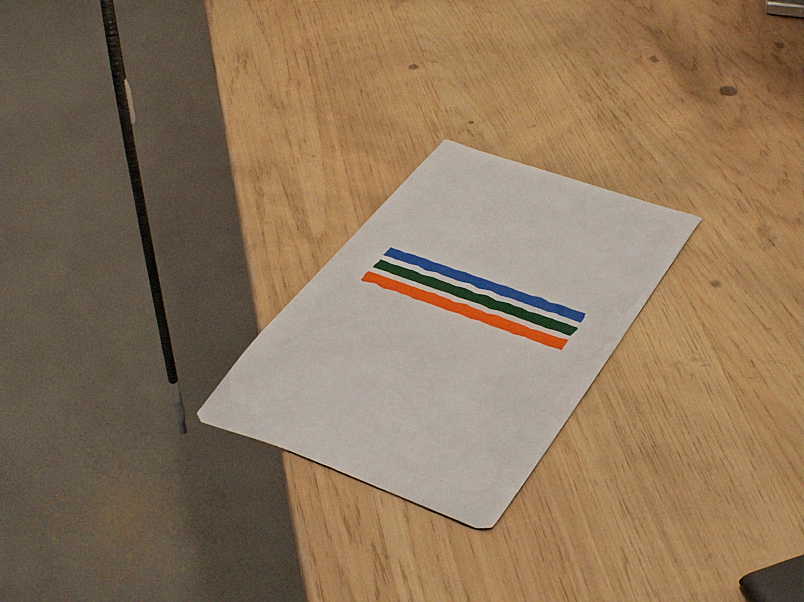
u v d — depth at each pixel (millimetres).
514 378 770
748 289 822
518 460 724
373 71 1014
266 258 857
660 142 938
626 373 772
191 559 1827
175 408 946
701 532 686
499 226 872
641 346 788
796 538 681
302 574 687
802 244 852
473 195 896
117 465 1956
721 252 849
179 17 2899
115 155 2527
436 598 662
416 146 941
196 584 1795
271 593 1782
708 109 966
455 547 685
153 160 2510
